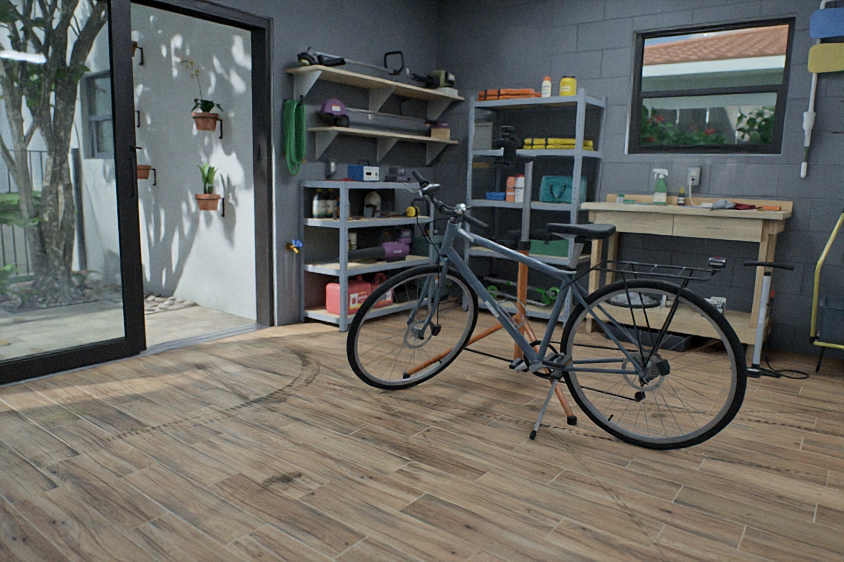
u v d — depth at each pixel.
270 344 3.712
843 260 3.596
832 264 3.633
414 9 4.876
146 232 5.111
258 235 4.083
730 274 3.995
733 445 2.407
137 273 3.385
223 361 3.347
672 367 3.440
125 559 1.596
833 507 1.940
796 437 2.494
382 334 4.021
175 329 4.009
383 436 2.427
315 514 1.847
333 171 4.318
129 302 3.318
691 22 3.943
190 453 2.227
